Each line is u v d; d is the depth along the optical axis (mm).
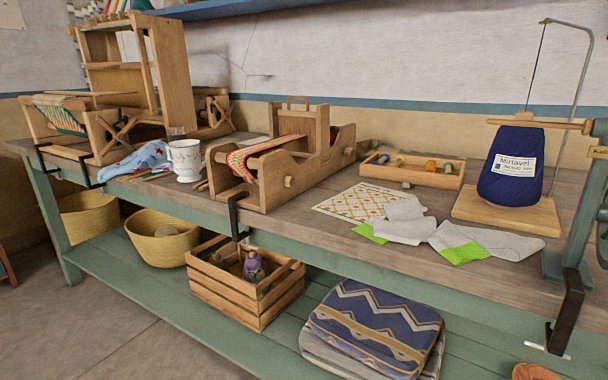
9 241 1980
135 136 1478
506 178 604
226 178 775
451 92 1027
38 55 1943
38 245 2092
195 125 1311
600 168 395
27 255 1982
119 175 955
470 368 967
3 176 1903
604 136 387
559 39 850
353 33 1133
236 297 1123
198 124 1721
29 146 1322
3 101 1847
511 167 595
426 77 1052
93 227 1961
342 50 1174
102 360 1259
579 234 428
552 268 459
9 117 1880
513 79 929
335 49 1186
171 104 1201
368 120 1207
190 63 1610
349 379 926
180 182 876
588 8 804
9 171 1921
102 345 1324
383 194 765
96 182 1150
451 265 494
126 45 1836
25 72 1906
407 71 1078
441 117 1066
